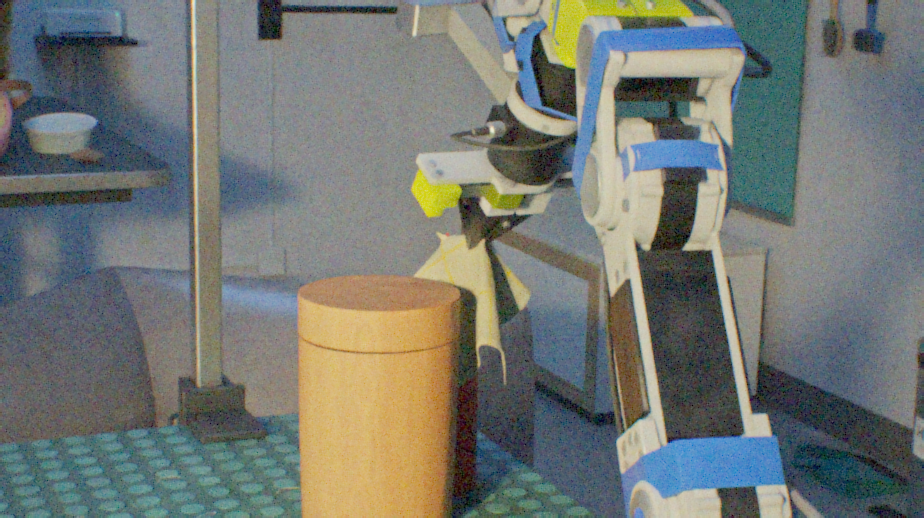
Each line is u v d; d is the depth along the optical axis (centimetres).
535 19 106.4
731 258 405.7
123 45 408.9
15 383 200.3
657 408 83.2
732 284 407.4
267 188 453.5
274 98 449.5
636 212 86.0
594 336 394.0
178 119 439.2
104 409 212.5
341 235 466.8
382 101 463.5
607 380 397.4
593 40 87.4
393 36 460.7
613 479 362.5
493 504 122.8
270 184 453.0
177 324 227.7
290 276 462.7
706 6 91.7
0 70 281.4
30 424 200.1
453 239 121.6
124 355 221.2
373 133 464.4
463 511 121.1
